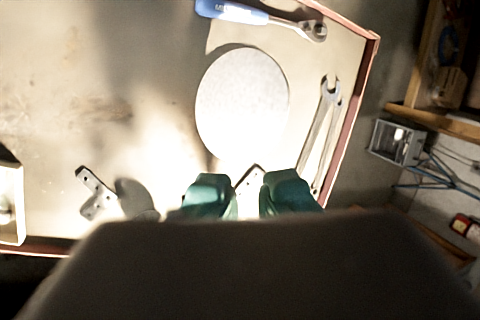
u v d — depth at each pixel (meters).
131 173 0.318
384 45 1.426
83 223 0.314
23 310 1.135
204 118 0.300
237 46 0.310
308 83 0.369
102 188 0.305
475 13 1.394
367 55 0.382
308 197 0.090
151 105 0.297
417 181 1.846
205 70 0.307
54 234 0.302
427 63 1.339
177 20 0.272
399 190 1.999
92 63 0.253
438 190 1.683
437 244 1.532
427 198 1.763
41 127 0.253
